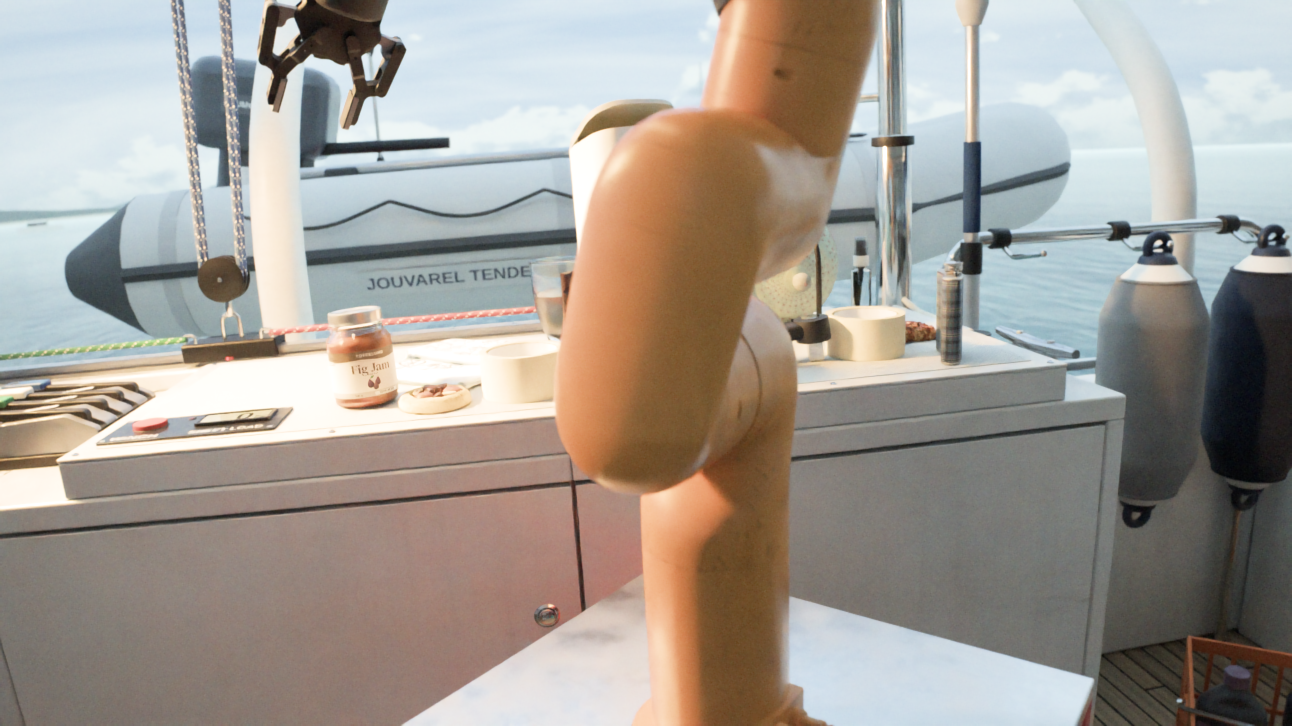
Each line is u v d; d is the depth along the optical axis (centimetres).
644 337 40.0
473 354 111.6
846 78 42.3
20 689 84.9
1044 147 261.5
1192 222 151.7
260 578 85.7
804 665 65.9
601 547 89.9
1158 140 170.6
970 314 131.5
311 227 210.9
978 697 59.9
